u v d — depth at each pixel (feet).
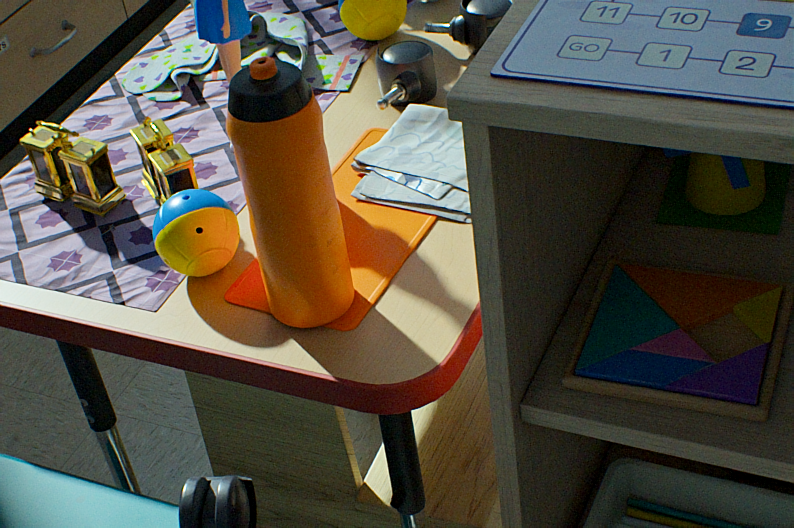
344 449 4.723
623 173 3.593
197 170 4.095
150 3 9.508
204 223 3.497
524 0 2.722
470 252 3.570
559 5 2.665
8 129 8.337
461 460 4.878
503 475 3.174
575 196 3.172
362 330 3.378
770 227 3.401
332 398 3.291
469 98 2.448
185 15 4.946
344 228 3.731
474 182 2.600
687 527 3.748
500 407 3.014
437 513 4.692
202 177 4.059
